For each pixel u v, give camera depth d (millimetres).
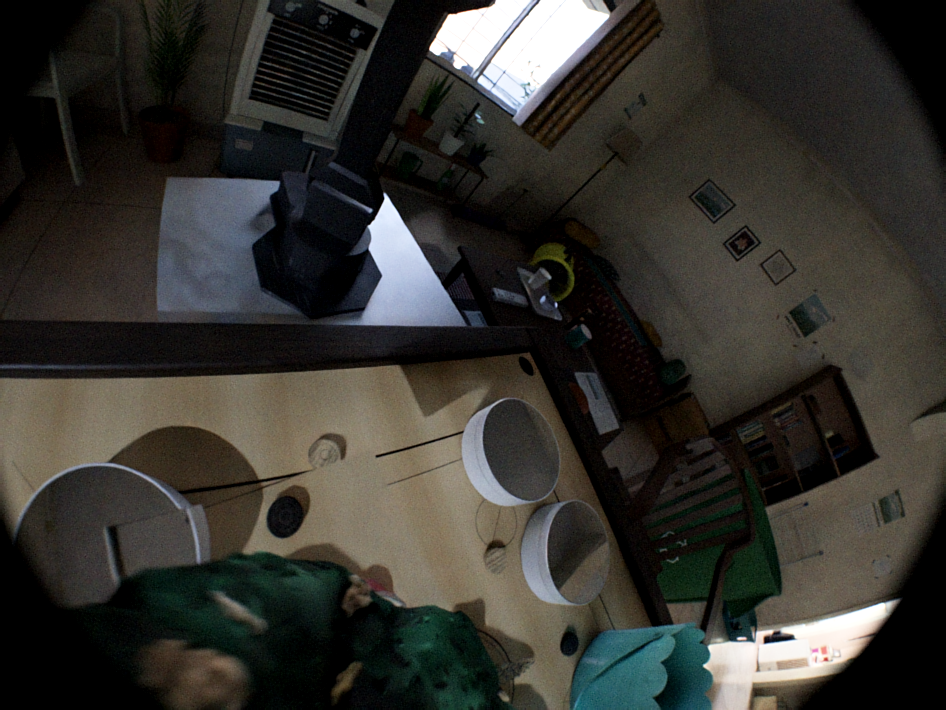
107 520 74
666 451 707
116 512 80
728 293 1971
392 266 517
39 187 355
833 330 1279
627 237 2691
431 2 131
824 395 1298
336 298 390
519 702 152
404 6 136
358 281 434
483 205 2516
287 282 351
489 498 296
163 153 787
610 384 2100
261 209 394
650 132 2248
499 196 2487
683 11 1122
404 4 134
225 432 185
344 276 382
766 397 1687
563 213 3034
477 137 1861
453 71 1435
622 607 293
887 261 894
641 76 1651
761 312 1753
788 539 1291
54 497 54
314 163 1159
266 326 244
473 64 1435
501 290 1063
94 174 557
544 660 197
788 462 1452
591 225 2996
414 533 233
